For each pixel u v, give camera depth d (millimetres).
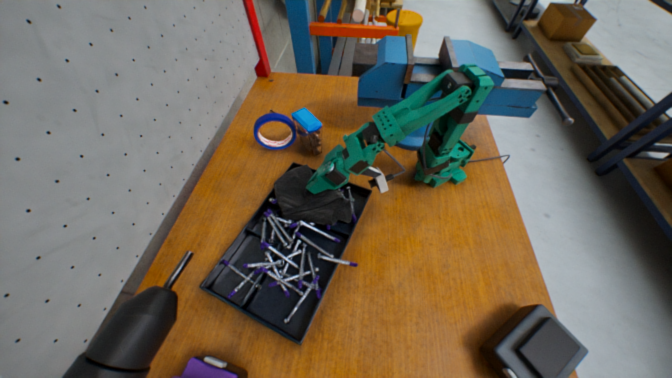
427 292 403
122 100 324
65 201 271
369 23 3059
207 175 543
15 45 221
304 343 360
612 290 1244
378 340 364
